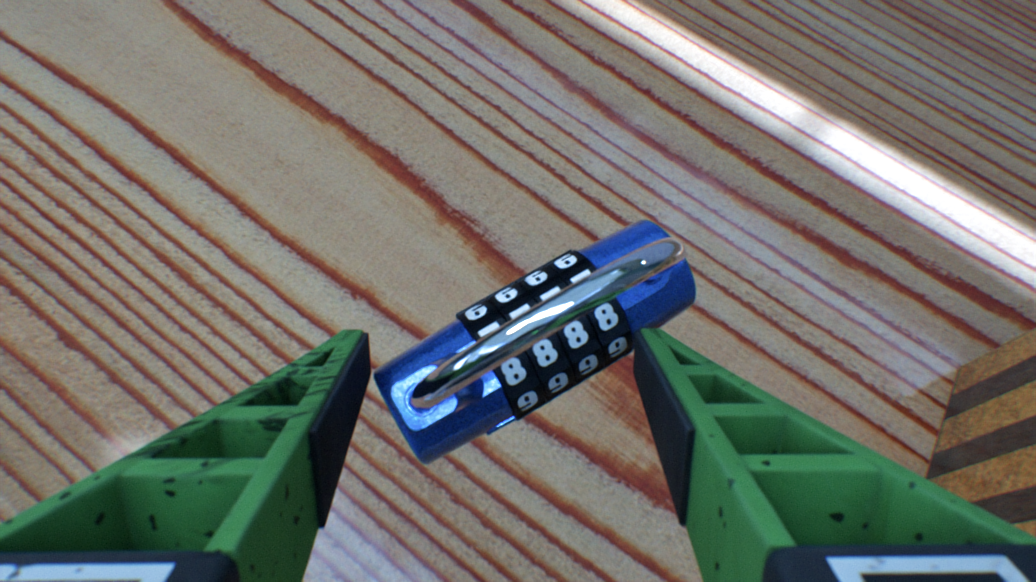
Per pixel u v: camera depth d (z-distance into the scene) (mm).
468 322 140
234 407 105
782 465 90
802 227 532
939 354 494
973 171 565
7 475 421
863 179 555
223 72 562
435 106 560
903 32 628
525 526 427
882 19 634
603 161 547
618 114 568
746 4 631
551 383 140
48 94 542
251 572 77
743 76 594
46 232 491
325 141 539
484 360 103
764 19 624
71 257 485
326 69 569
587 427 456
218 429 103
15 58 555
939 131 581
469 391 130
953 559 71
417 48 585
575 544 424
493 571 415
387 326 477
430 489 433
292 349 466
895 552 73
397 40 587
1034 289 521
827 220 536
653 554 425
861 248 527
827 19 629
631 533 429
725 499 87
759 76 595
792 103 584
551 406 460
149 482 88
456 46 588
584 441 452
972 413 440
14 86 543
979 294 517
